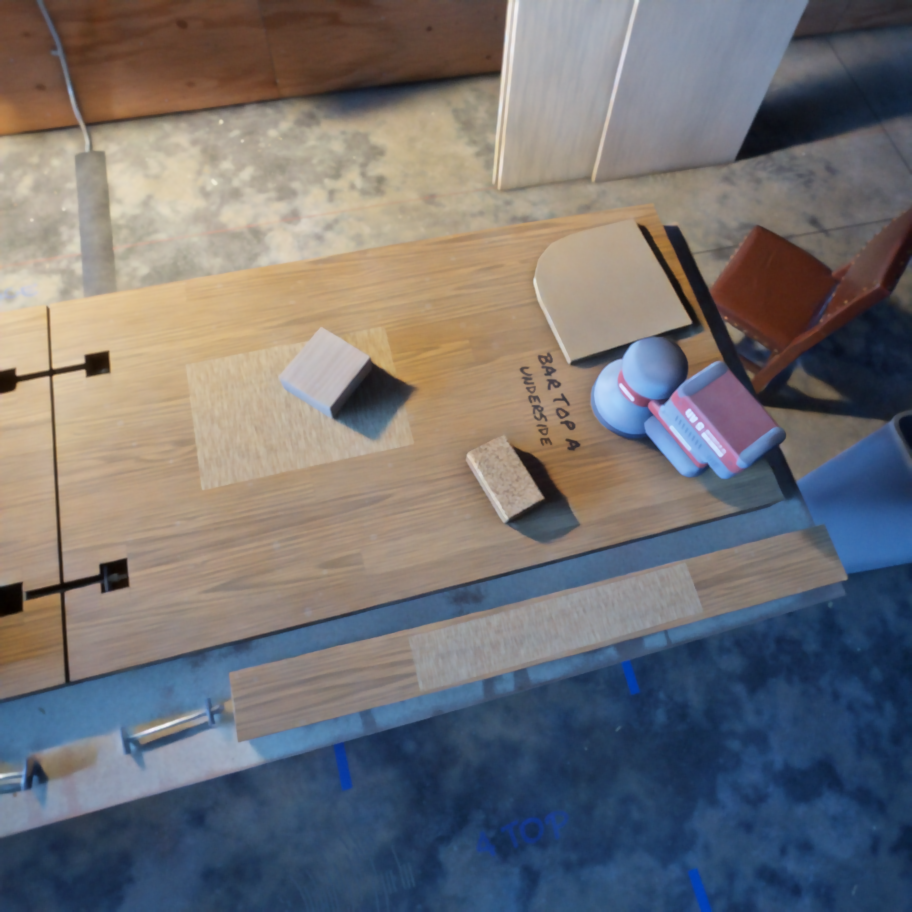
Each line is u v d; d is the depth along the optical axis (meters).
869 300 1.358
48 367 0.884
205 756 0.769
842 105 2.377
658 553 0.902
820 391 1.924
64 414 0.862
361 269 0.979
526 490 0.843
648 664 1.603
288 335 0.929
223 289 0.948
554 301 0.971
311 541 0.827
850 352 1.983
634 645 0.855
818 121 2.336
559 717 1.544
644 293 0.989
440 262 0.994
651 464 0.901
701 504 0.886
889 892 1.462
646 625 0.825
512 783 1.485
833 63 2.456
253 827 1.413
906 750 1.576
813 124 2.329
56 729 0.766
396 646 0.793
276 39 1.962
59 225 1.927
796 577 0.863
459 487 0.868
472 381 0.926
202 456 0.855
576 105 1.886
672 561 0.899
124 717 0.777
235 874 1.379
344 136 2.134
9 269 1.861
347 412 0.893
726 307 1.649
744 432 0.733
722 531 0.921
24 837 1.373
